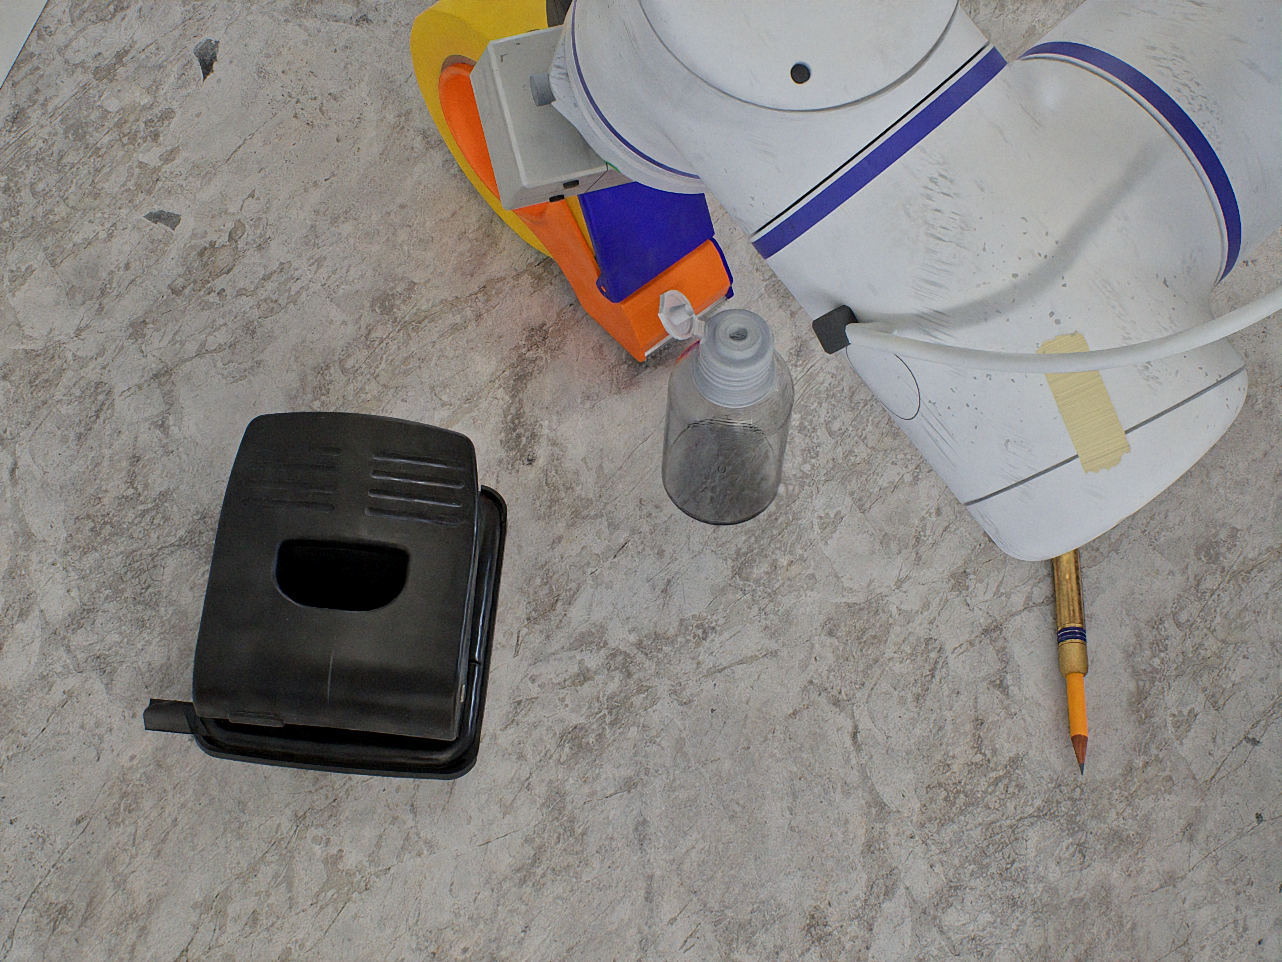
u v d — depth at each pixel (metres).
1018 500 0.887
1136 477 0.871
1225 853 1.136
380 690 1.087
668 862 1.128
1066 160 0.879
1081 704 1.155
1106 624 1.183
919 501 1.208
